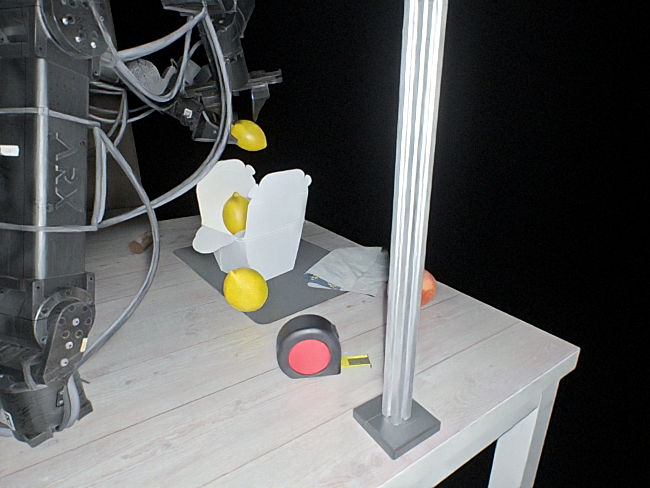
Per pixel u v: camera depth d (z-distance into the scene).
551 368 0.440
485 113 0.571
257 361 0.452
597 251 0.478
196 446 0.339
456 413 0.374
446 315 0.549
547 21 0.476
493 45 0.541
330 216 1.006
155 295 0.611
